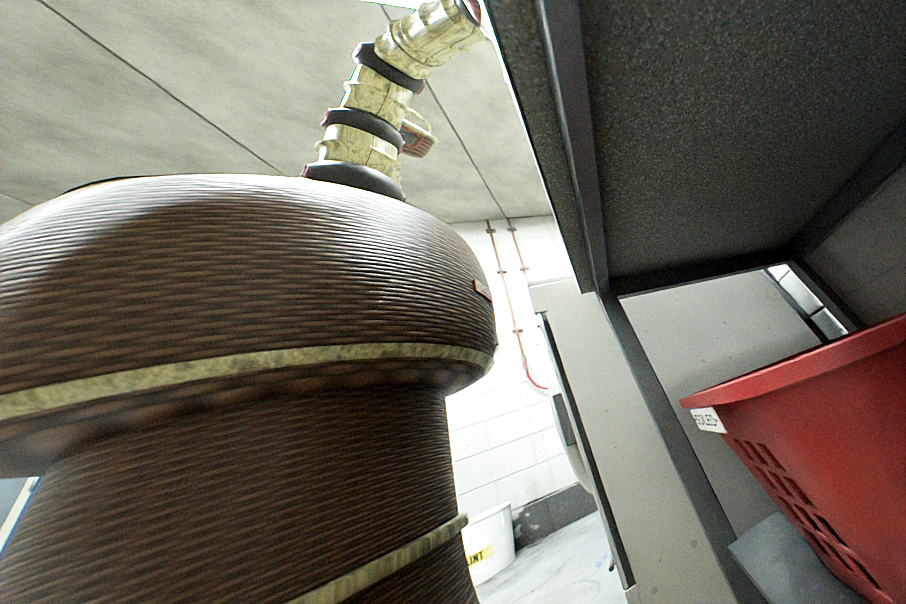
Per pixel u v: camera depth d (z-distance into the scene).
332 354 0.264
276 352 0.242
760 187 0.542
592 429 0.549
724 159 0.439
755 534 0.420
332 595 0.209
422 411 0.338
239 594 0.194
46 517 0.198
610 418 0.568
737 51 0.299
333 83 1.438
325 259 0.296
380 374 0.300
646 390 0.529
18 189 1.391
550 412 1.747
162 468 0.216
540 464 1.582
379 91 0.602
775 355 0.742
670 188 0.456
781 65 0.330
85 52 1.121
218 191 0.299
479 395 1.724
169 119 1.356
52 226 0.244
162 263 0.241
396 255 0.348
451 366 0.362
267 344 0.242
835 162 0.554
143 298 0.225
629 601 0.423
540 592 0.879
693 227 0.589
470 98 1.695
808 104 0.398
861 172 0.605
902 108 0.476
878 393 0.186
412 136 0.889
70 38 1.083
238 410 0.246
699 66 0.299
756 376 0.195
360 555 0.233
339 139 0.530
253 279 0.258
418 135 0.899
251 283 0.256
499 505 1.421
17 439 0.196
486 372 0.456
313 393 0.274
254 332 0.241
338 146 0.530
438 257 0.397
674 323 0.736
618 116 0.318
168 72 1.233
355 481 0.256
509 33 0.225
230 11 1.150
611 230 0.502
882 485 0.180
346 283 0.295
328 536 0.228
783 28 0.294
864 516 0.190
